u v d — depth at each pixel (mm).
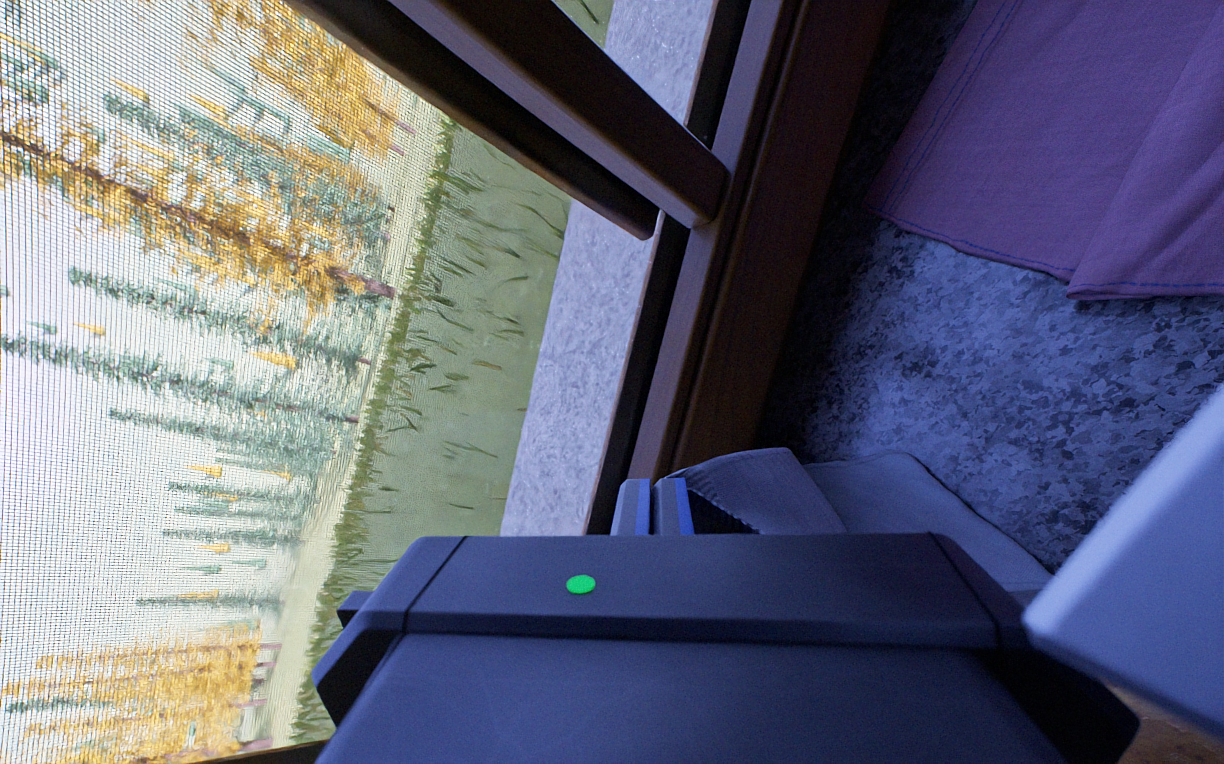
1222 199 196
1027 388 239
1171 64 217
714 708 57
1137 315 216
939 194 273
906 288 282
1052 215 237
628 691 60
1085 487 221
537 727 57
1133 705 172
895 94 299
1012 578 227
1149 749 164
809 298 327
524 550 86
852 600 67
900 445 277
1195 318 205
